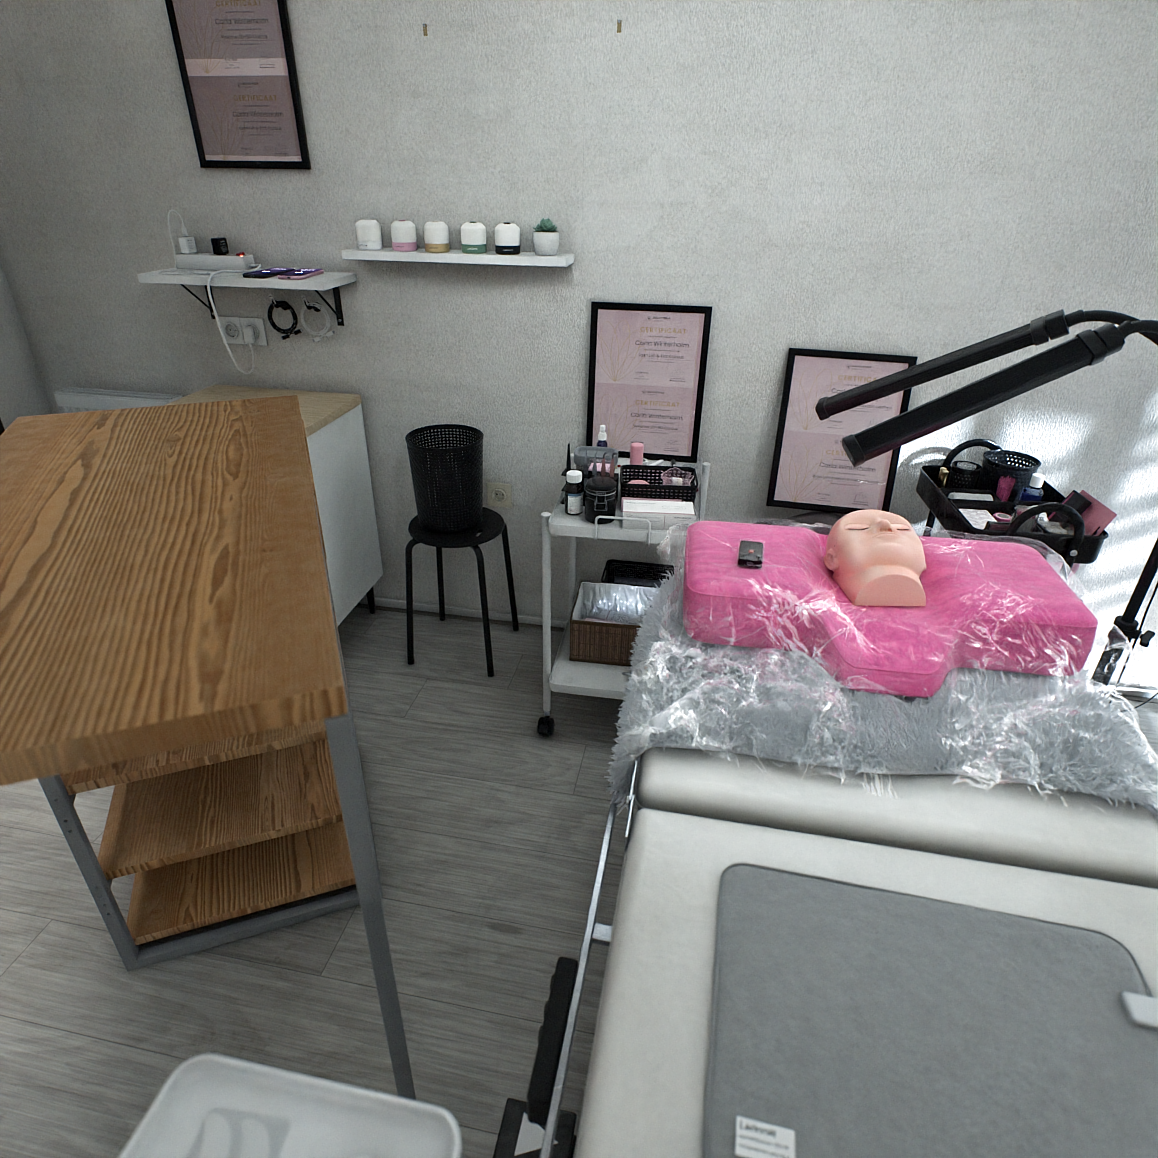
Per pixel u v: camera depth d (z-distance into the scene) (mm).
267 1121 564
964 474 1853
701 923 835
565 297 2034
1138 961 800
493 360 2160
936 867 907
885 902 850
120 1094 1264
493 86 1826
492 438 2280
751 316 1964
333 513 2193
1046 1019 734
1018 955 794
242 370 2208
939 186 1744
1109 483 1989
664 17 1693
